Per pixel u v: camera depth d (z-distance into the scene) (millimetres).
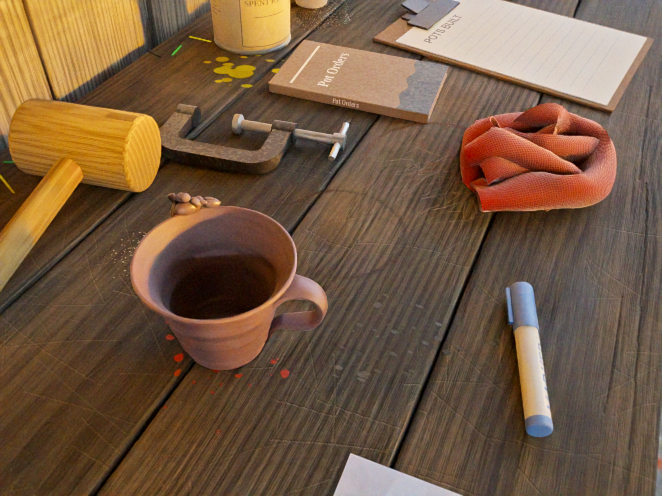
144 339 460
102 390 428
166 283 425
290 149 641
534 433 406
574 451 406
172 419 413
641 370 455
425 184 605
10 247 476
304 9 891
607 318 490
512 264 530
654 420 425
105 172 543
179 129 630
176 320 364
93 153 536
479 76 765
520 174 576
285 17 781
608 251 546
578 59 795
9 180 589
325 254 531
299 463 394
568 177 554
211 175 606
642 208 590
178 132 627
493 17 880
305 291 403
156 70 750
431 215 572
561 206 568
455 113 701
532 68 774
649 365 458
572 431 417
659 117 710
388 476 388
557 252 543
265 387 433
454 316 490
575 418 424
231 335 392
